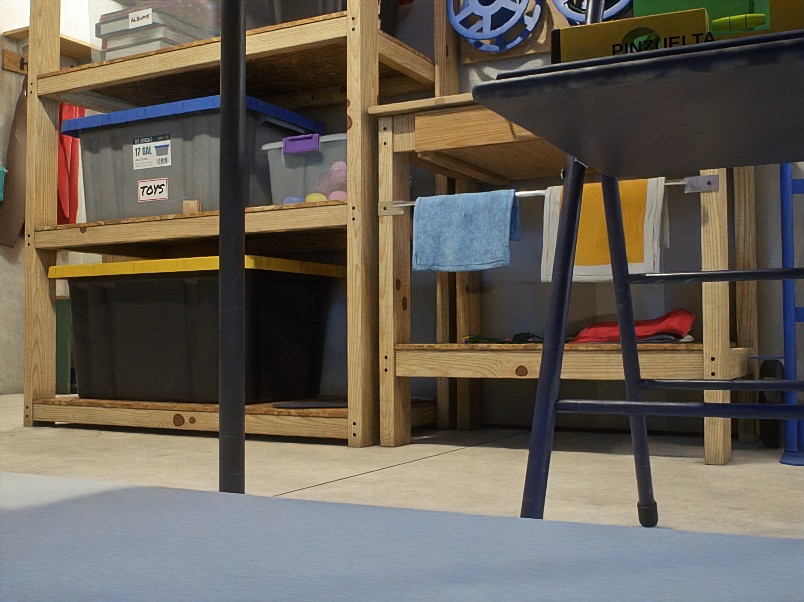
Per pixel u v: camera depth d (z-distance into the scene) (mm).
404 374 2182
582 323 2508
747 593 256
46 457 2004
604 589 262
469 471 1781
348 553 309
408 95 2784
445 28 2631
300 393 2682
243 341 788
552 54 780
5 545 319
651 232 1850
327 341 2892
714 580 270
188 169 2593
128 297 2634
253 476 1728
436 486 1604
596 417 2481
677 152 905
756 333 2266
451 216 2065
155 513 380
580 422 2501
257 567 290
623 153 911
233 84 788
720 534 333
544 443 889
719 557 298
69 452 2093
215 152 2548
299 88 2890
